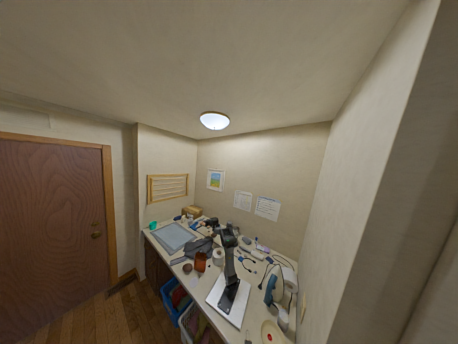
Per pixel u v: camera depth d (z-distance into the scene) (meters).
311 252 0.524
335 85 0.418
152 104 0.646
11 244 0.705
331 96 0.480
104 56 0.358
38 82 0.511
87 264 0.998
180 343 0.828
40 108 0.704
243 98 0.534
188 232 1.141
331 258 0.300
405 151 0.167
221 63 0.357
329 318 0.247
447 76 0.145
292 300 0.612
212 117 0.700
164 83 0.465
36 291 0.809
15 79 0.500
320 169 0.748
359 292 0.205
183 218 1.315
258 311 0.556
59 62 0.392
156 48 0.322
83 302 1.025
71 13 0.255
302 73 0.375
